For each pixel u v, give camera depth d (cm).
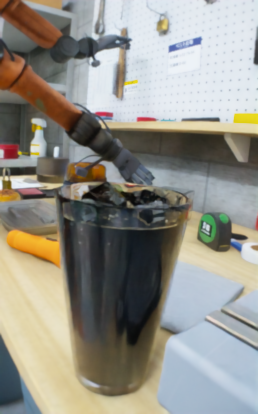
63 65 139.2
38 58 167.3
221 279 36.5
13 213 60.2
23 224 56.3
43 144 139.5
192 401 6.7
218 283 35.1
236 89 63.6
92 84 114.2
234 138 60.2
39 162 108.7
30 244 40.7
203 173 77.3
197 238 55.7
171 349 7.2
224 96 66.6
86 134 63.6
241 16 58.8
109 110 106.3
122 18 94.3
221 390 5.9
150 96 87.7
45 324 26.7
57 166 108.4
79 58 78.8
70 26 130.5
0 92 136.7
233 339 7.3
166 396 7.5
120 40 81.5
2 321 26.3
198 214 77.7
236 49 61.7
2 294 31.0
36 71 171.0
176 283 34.7
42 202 68.0
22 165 128.8
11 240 43.0
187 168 81.7
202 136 76.1
